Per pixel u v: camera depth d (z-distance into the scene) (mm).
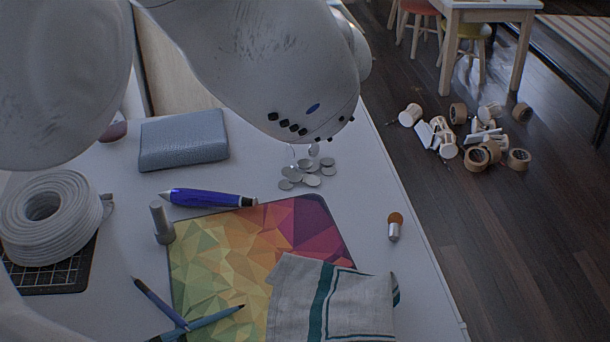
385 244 655
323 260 632
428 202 1826
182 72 2084
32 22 107
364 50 428
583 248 1595
